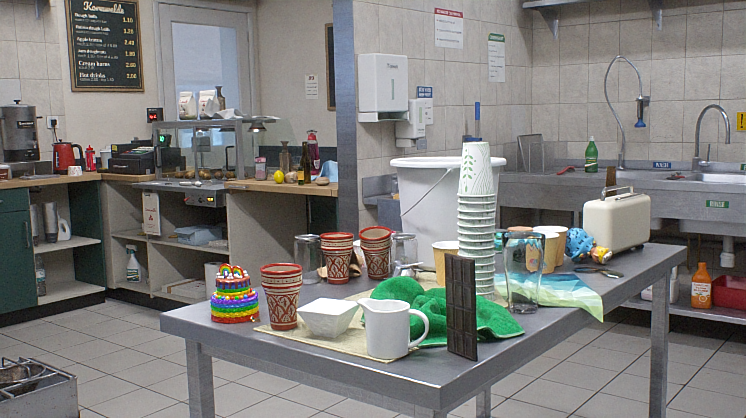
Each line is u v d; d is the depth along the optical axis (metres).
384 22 3.627
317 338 1.300
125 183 4.871
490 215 1.492
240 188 4.069
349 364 1.176
